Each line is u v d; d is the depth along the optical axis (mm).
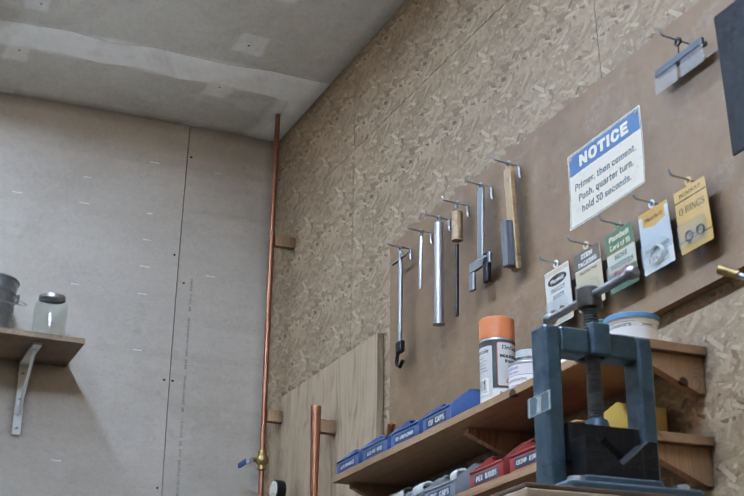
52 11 3775
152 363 4037
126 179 4264
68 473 3795
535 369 1550
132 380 3990
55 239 4084
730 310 2135
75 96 4246
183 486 3911
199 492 3922
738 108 2126
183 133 4416
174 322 4121
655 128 2402
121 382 3974
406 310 3248
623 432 1536
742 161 2146
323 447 3567
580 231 2575
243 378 4131
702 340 2187
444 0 3468
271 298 4063
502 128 3017
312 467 3444
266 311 4039
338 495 3408
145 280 4143
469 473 2482
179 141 4397
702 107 2278
